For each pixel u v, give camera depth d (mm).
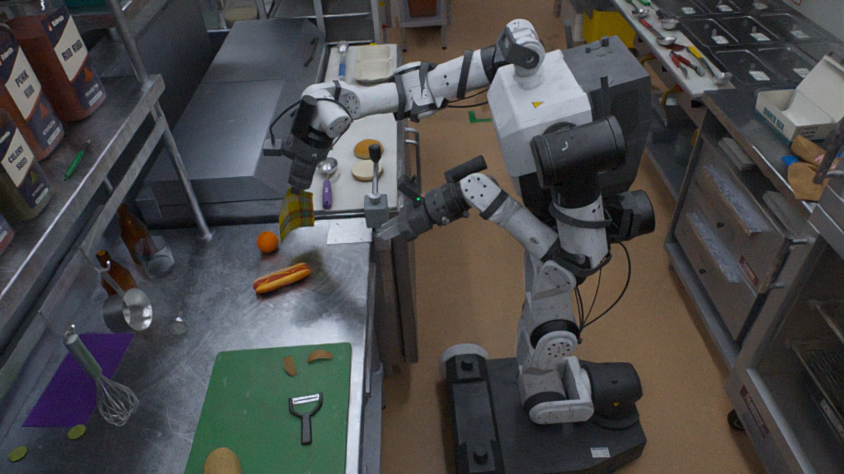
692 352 2331
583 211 1051
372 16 2539
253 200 1635
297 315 1381
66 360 1310
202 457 1101
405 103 1405
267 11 2813
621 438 1881
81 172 1040
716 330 2234
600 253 1126
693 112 2529
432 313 2556
